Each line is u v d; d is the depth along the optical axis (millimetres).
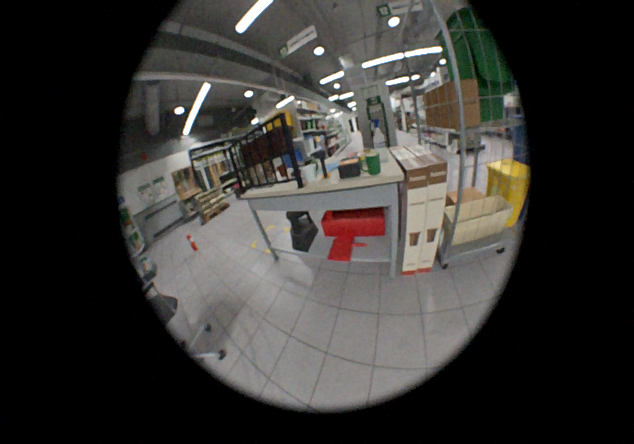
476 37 267
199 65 1487
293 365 400
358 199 698
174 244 1970
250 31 2349
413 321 460
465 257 492
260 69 2737
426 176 536
